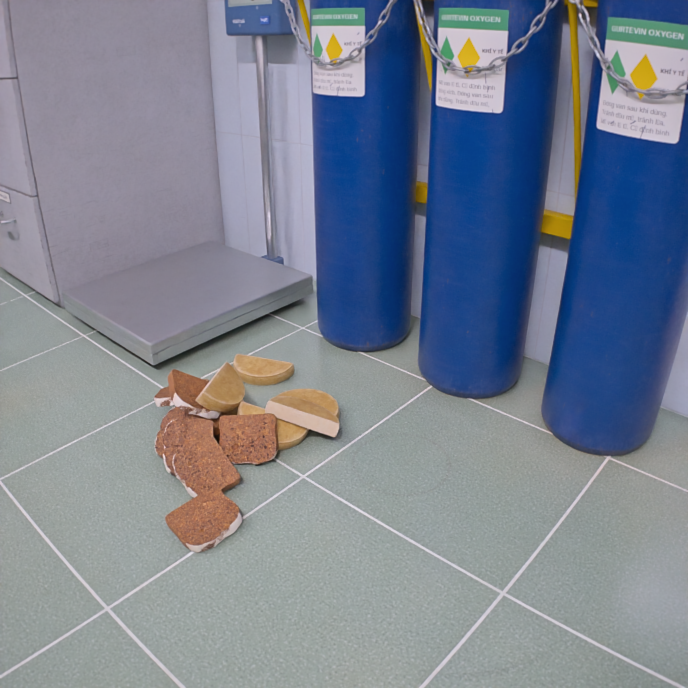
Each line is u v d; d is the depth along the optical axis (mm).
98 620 793
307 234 1777
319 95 1199
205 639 776
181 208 1877
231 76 1732
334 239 1324
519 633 779
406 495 1028
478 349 1205
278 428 1133
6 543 909
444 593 845
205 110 1815
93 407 1252
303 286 1646
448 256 1142
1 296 1761
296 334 1532
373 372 1374
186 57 1696
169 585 855
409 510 996
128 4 1499
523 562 891
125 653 748
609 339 985
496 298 1150
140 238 1801
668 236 875
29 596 820
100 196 1653
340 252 1331
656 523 946
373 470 1085
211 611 817
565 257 1270
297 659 752
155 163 1751
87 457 1109
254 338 1515
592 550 904
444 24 965
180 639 774
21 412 1232
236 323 1505
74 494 1019
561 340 1078
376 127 1185
